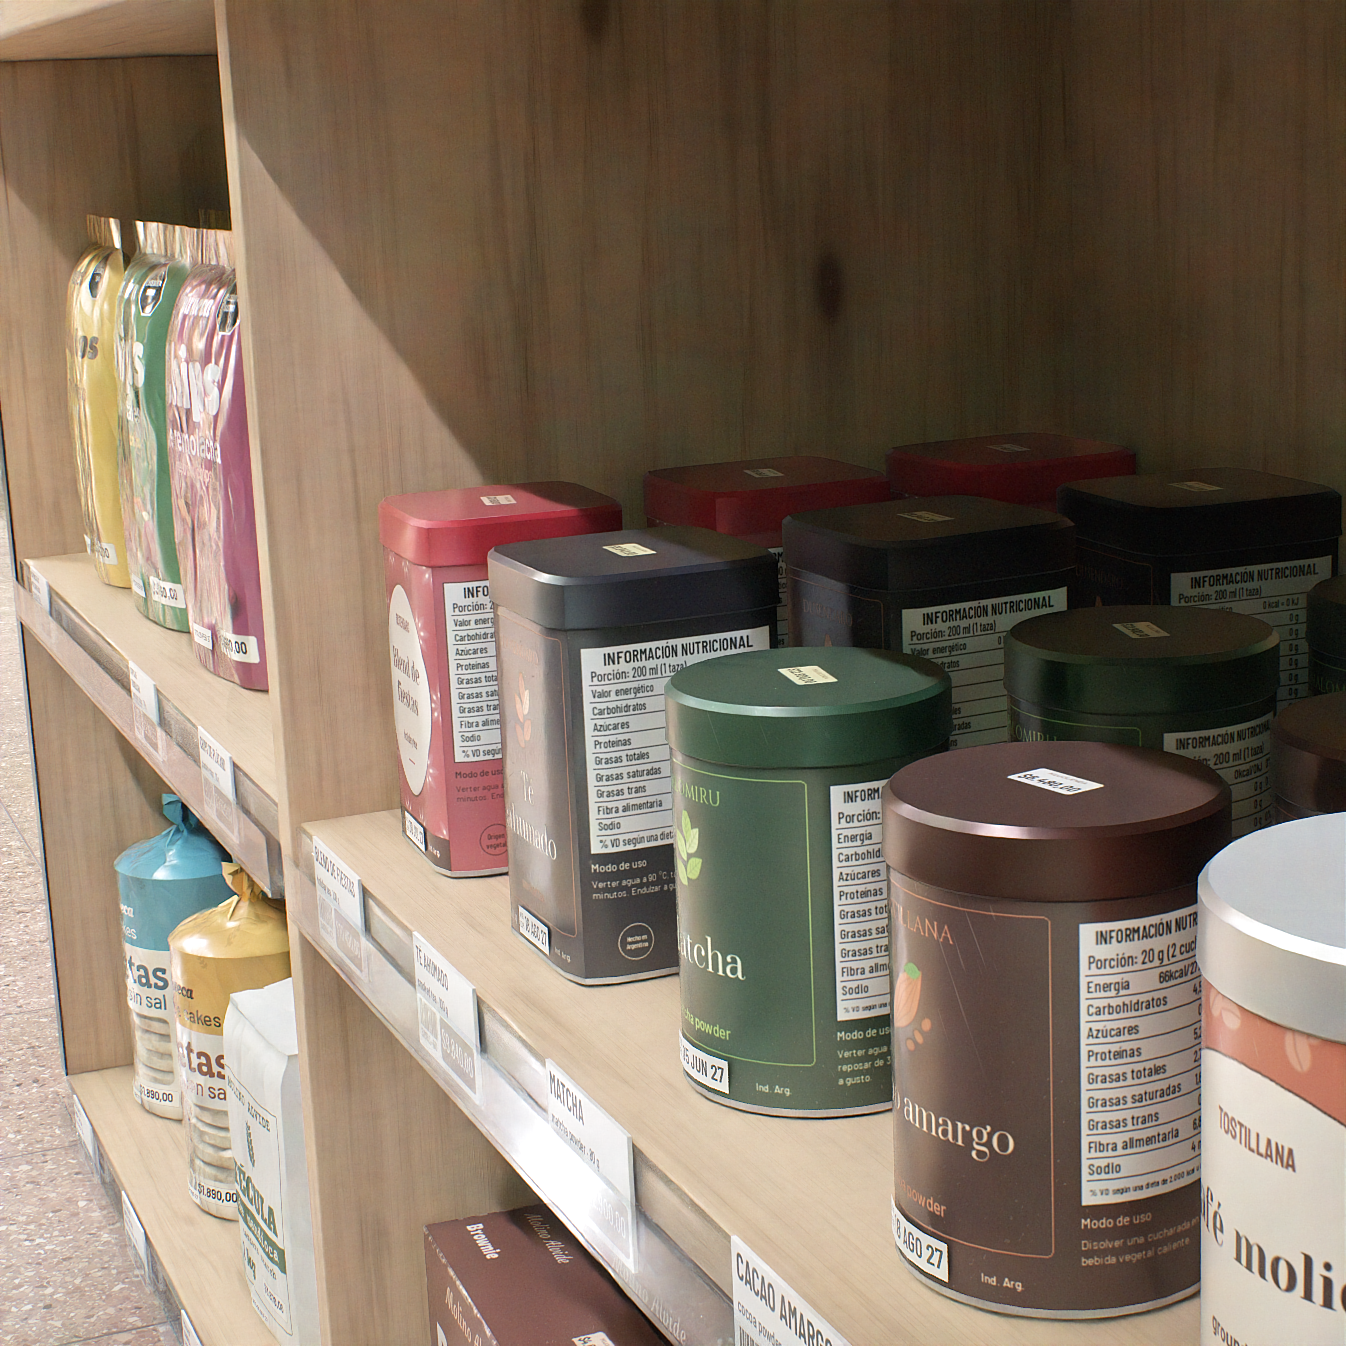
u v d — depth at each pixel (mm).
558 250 971
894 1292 567
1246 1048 436
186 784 1684
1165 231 992
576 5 956
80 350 1475
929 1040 552
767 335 1011
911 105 1017
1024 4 1028
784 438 1022
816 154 1005
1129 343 1026
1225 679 684
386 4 928
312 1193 1015
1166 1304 553
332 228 935
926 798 553
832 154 1008
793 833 648
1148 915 532
